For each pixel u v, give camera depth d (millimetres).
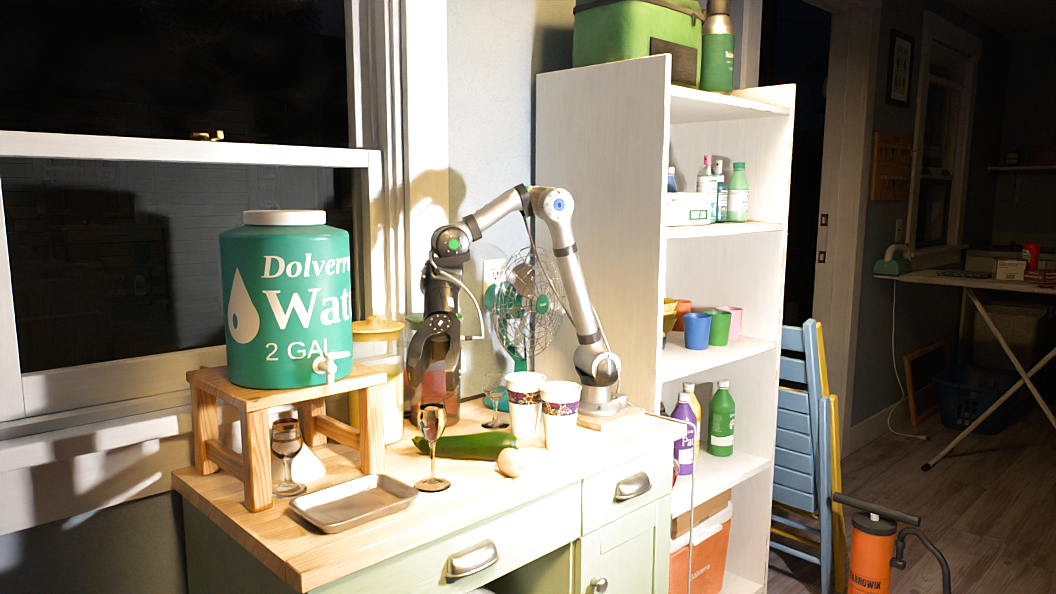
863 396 3540
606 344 1548
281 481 1177
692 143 2087
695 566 1893
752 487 2060
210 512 1114
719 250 2059
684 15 1678
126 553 1216
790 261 8369
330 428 1306
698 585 1922
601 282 1652
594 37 1629
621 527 1417
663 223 1523
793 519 2758
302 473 1188
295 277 1075
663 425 1489
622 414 1513
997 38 4481
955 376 4167
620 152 1576
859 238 3237
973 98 4202
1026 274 2995
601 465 1316
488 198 1695
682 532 1794
